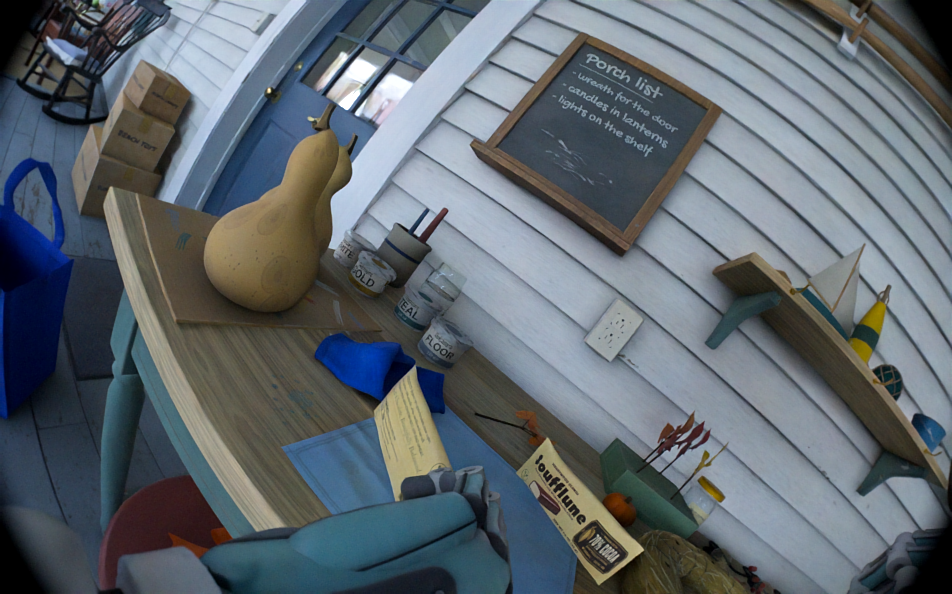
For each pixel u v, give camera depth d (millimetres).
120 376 309
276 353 283
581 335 743
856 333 446
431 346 519
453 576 60
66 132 1207
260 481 167
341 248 632
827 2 491
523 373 768
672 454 657
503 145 791
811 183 598
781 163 622
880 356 513
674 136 679
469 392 519
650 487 476
